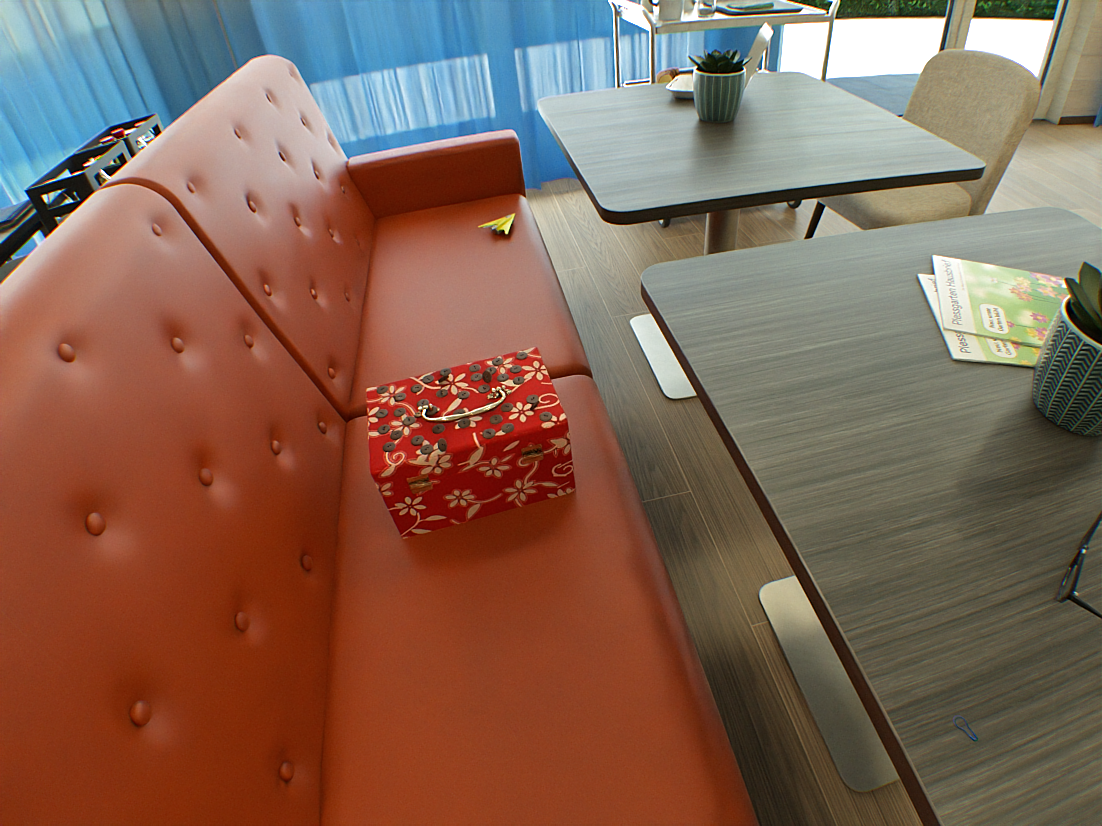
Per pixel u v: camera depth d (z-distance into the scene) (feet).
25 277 1.891
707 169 3.964
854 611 1.576
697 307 2.731
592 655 2.530
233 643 2.088
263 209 3.705
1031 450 1.922
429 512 3.002
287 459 2.998
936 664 1.435
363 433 3.723
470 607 2.757
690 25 6.713
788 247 3.084
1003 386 2.171
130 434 1.970
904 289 2.715
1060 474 1.831
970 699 1.355
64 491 1.618
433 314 4.671
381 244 5.723
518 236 5.553
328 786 2.193
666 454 5.307
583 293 7.412
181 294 2.556
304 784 2.146
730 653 3.908
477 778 2.187
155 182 2.697
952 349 2.342
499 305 4.674
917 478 1.891
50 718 1.295
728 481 5.015
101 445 1.823
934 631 1.502
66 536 1.568
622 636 2.587
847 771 3.234
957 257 2.902
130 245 2.313
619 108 5.210
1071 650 1.399
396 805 2.123
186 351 2.497
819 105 4.949
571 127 4.891
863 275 2.830
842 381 2.275
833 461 1.982
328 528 3.096
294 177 4.381
